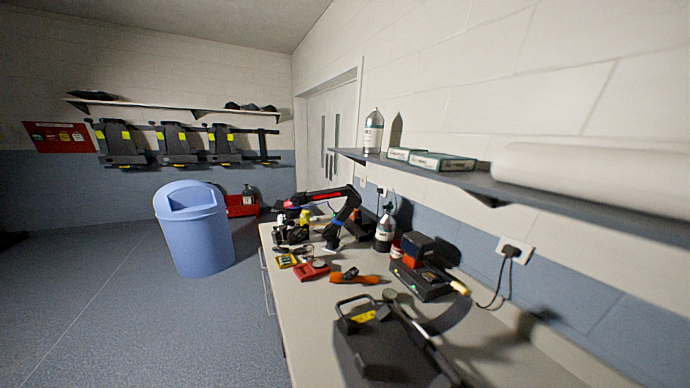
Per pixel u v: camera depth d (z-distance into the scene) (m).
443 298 0.792
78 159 2.257
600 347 0.518
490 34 0.639
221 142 2.536
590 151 0.373
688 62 0.371
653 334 0.443
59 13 1.839
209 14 1.750
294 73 2.607
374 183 1.326
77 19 1.888
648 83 0.409
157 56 2.181
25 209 2.250
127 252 2.163
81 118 2.144
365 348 0.567
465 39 0.707
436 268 0.868
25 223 2.294
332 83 1.835
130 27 2.030
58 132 2.109
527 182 0.452
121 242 2.335
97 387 1.066
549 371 0.560
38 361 1.168
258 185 3.141
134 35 2.060
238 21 1.848
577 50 0.486
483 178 0.561
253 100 2.678
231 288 1.746
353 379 0.508
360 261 0.994
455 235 0.846
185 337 1.332
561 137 0.531
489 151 0.687
